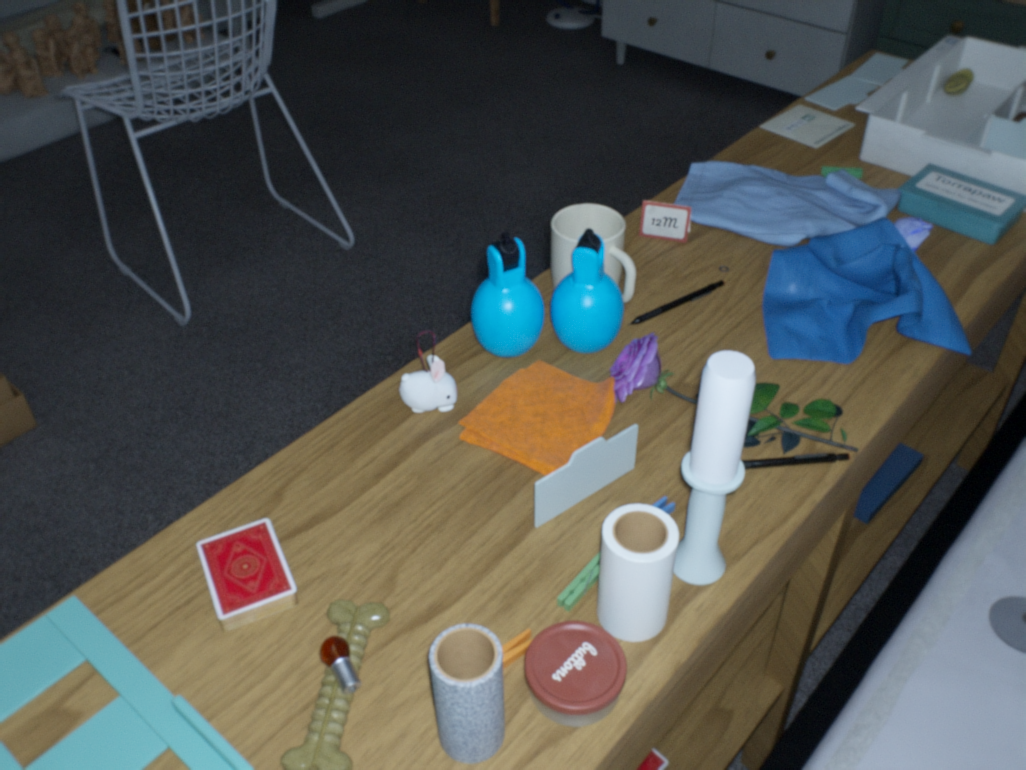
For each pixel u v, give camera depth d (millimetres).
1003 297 1221
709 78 3372
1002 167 1251
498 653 651
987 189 1243
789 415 949
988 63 1537
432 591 813
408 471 920
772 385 982
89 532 1835
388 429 964
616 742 712
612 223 1102
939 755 866
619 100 3246
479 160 2938
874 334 1071
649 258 1191
